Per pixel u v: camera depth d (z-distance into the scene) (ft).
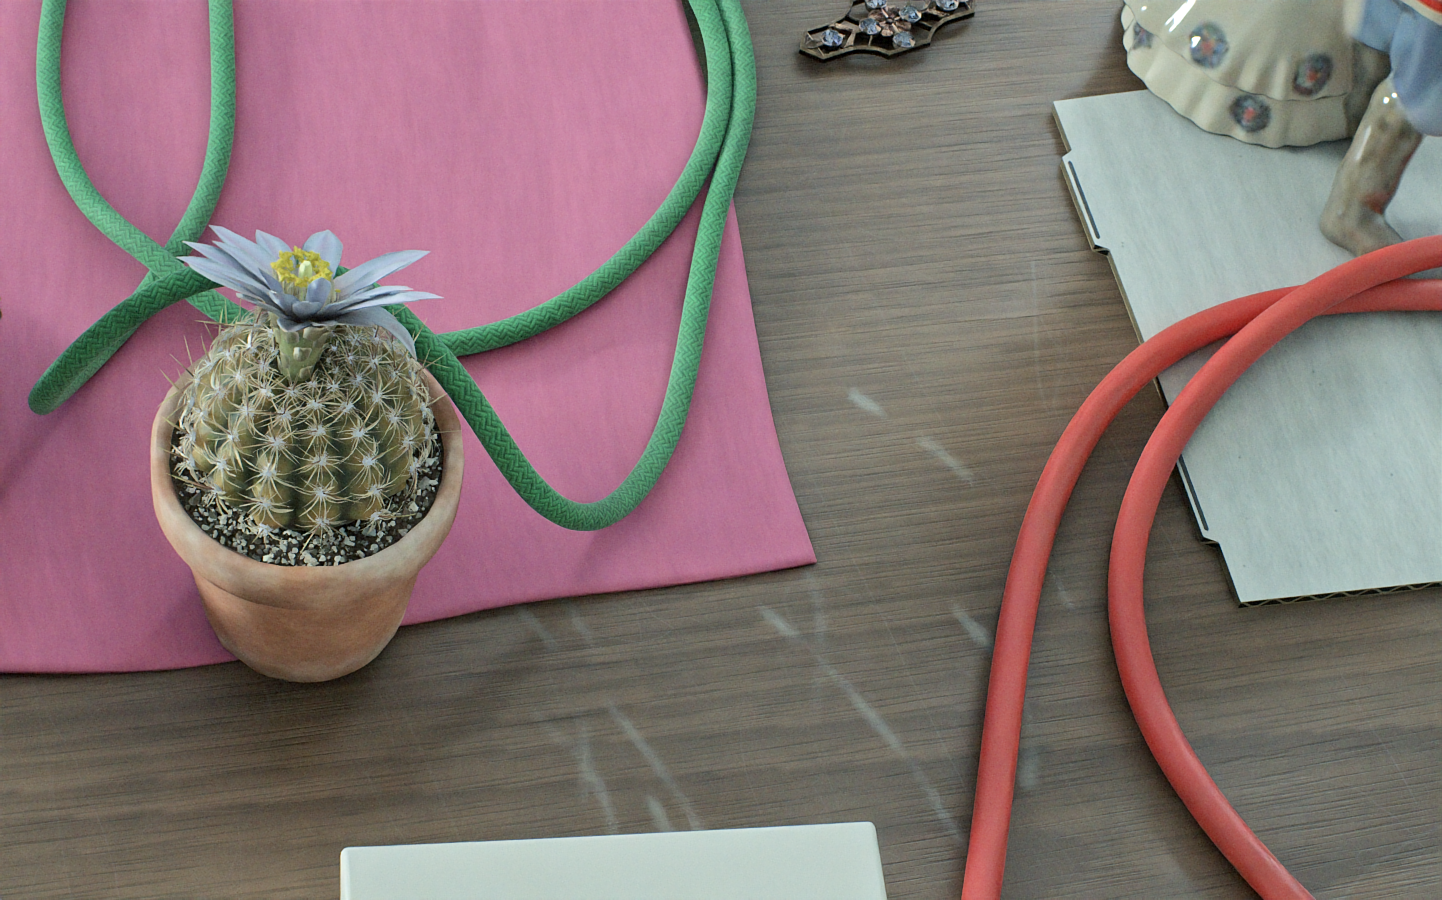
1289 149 2.351
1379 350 2.244
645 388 2.152
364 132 2.259
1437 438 2.203
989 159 2.320
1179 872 1.979
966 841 1.975
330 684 1.988
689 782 1.977
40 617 1.983
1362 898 1.983
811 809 1.976
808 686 2.030
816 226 2.261
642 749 1.987
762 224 2.256
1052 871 1.969
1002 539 2.117
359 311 1.772
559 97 2.302
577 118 2.292
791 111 2.324
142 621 1.992
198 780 1.934
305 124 2.258
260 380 1.798
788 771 1.990
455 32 2.329
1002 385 2.195
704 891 1.829
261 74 2.282
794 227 2.258
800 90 2.338
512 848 1.831
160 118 2.246
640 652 2.030
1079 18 2.420
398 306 1.877
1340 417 2.203
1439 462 2.190
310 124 2.258
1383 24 2.240
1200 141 2.344
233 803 1.928
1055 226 2.289
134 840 1.904
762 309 2.210
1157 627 2.089
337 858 1.915
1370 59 2.285
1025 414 2.182
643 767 1.980
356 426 1.796
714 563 2.072
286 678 1.969
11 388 2.090
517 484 1.928
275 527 1.824
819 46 2.351
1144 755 2.028
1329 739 2.052
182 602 2.006
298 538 1.841
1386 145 2.240
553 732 1.987
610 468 2.110
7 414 2.077
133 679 1.971
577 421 2.128
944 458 2.151
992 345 2.215
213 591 1.899
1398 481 2.175
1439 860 2.006
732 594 2.065
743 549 2.080
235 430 1.795
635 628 2.040
